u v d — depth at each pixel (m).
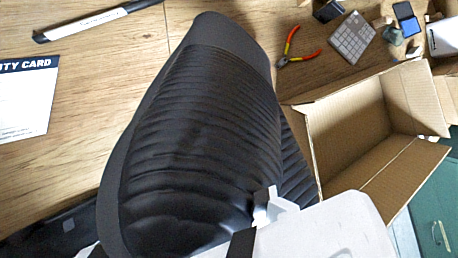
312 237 0.116
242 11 0.490
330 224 0.124
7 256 0.240
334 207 0.136
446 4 1.060
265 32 0.509
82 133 0.304
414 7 0.959
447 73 0.751
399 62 0.550
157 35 0.385
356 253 0.109
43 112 0.288
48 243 0.258
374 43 0.730
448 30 0.871
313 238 0.115
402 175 0.452
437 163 0.466
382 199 0.400
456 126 1.511
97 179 0.301
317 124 0.518
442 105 0.774
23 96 0.282
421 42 0.912
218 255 0.103
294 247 0.110
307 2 0.565
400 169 0.471
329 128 0.535
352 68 0.640
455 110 0.739
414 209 1.452
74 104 0.307
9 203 0.257
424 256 1.429
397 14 0.858
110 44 0.346
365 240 0.116
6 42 0.287
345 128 0.563
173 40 0.397
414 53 0.785
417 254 1.461
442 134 0.538
